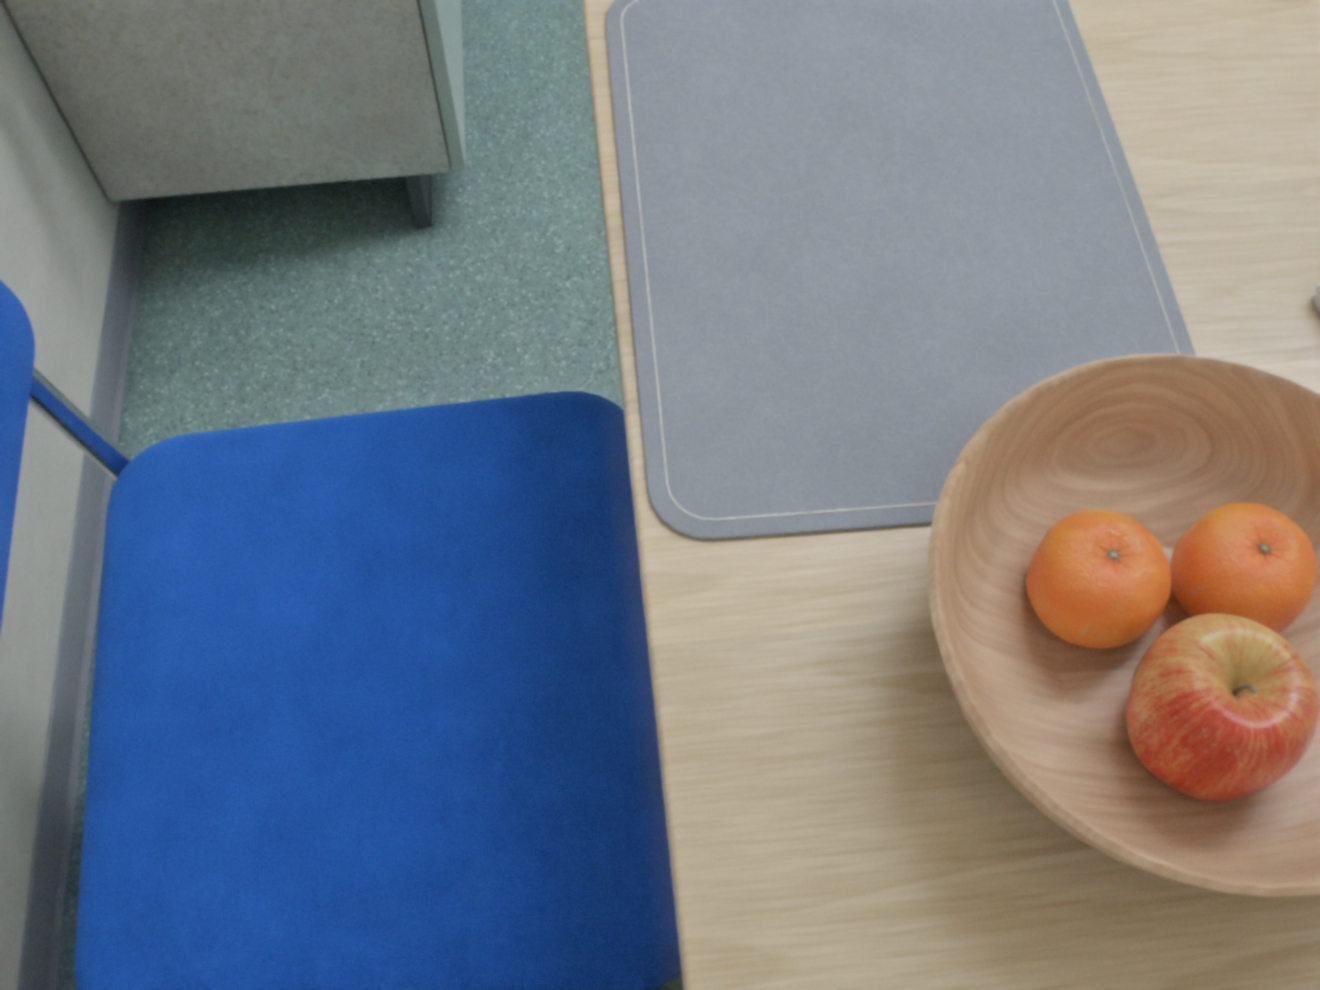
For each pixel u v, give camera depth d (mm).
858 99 757
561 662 887
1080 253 701
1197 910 532
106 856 823
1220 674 512
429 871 817
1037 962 522
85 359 1458
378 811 835
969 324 677
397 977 788
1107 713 567
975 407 651
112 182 1533
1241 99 765
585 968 792
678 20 790
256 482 957
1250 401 589
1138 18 799
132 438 1510
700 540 617
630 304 686
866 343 671
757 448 639
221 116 1461
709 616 598
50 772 1262
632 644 897
